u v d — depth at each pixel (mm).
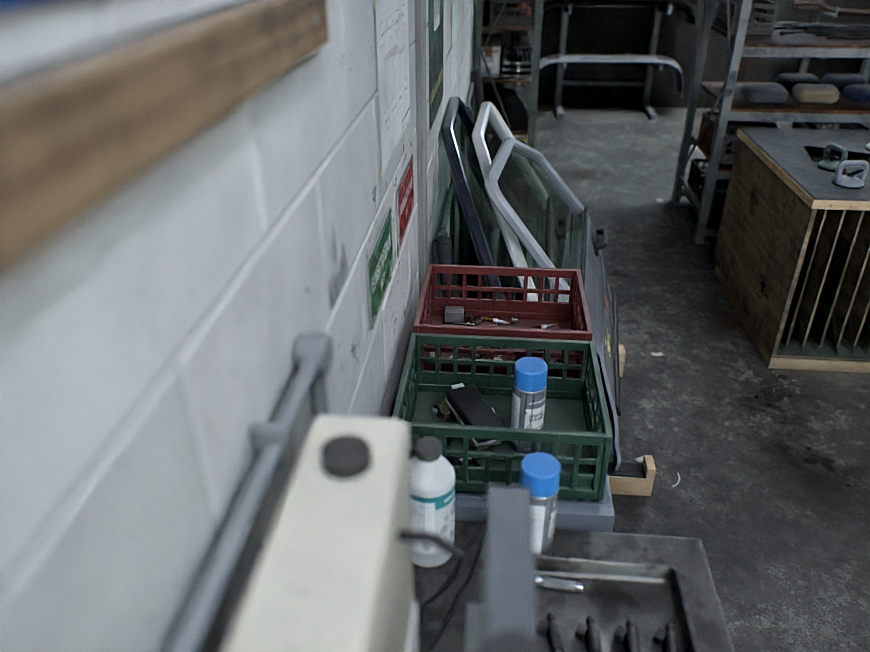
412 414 1555
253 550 664
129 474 427
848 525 2490
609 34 7508
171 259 470
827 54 3979
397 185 1500
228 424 586
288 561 511
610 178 5748
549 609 1130
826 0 7158
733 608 2196
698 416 3032
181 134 430
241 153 589
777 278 3238
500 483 1343
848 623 2148
